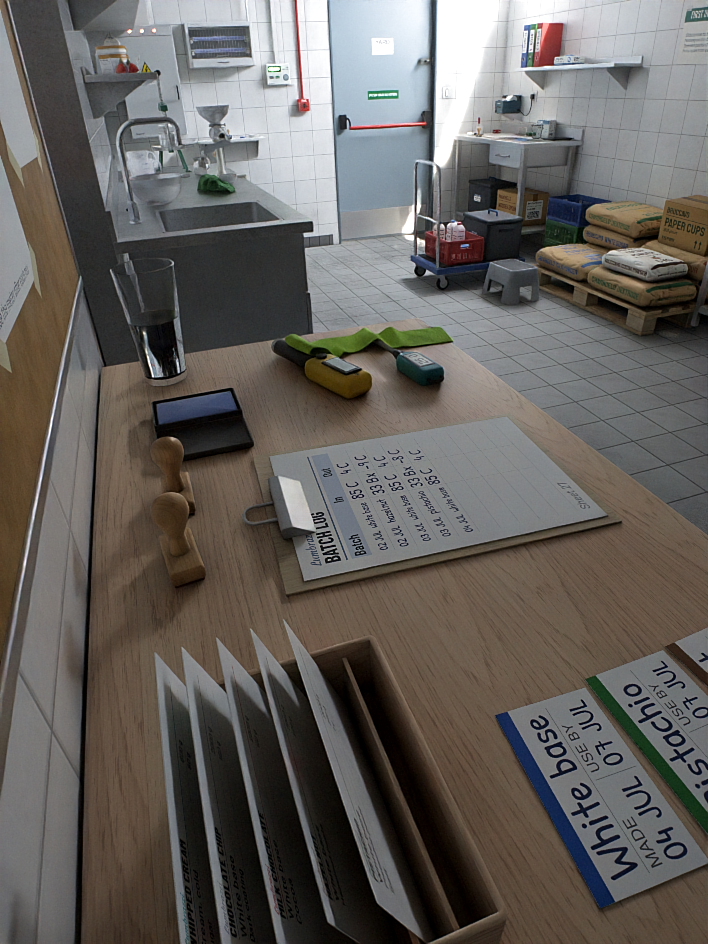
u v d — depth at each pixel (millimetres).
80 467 604
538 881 309
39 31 1601
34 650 342
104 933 295
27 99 655
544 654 435
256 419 758
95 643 457
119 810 348
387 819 324
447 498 594
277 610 481
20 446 356
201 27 4403
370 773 349
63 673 388
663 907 296
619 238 4001
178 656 445
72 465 566
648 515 567
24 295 447
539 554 526
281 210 2330
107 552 549
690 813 335
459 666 429
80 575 500
